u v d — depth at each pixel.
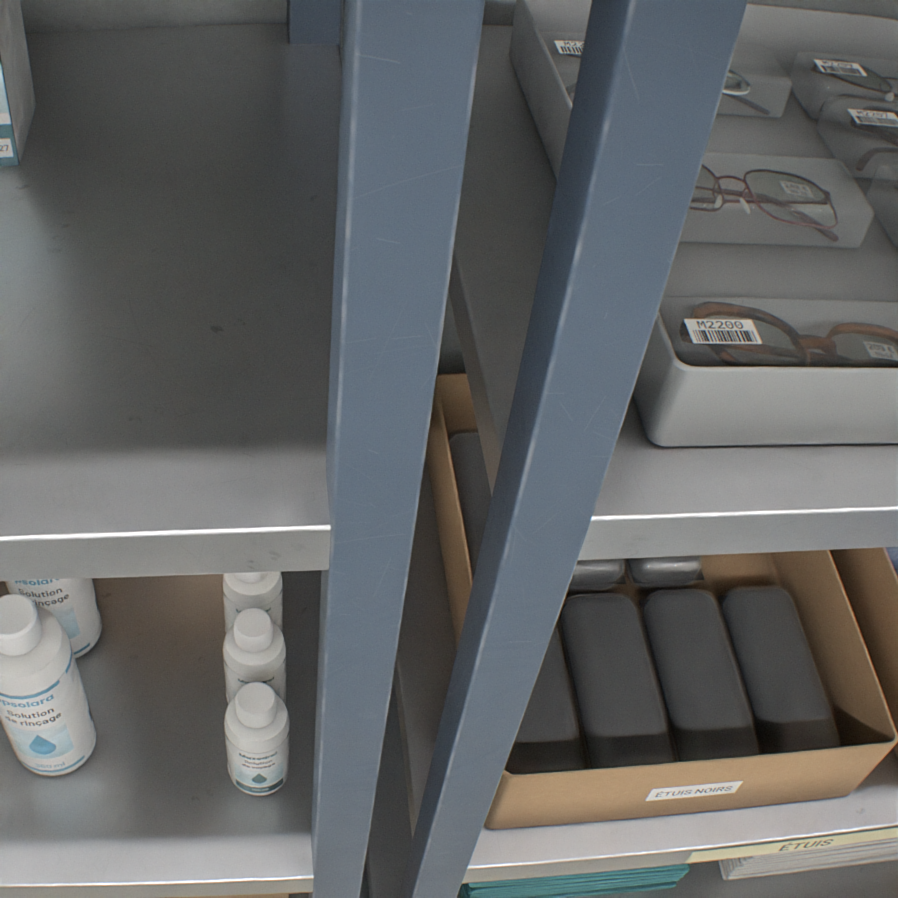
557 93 0.599
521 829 0.803
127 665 0.881
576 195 0.347
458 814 0.698
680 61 0.297
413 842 0.805
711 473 0.485
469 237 0.583
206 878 0.775
